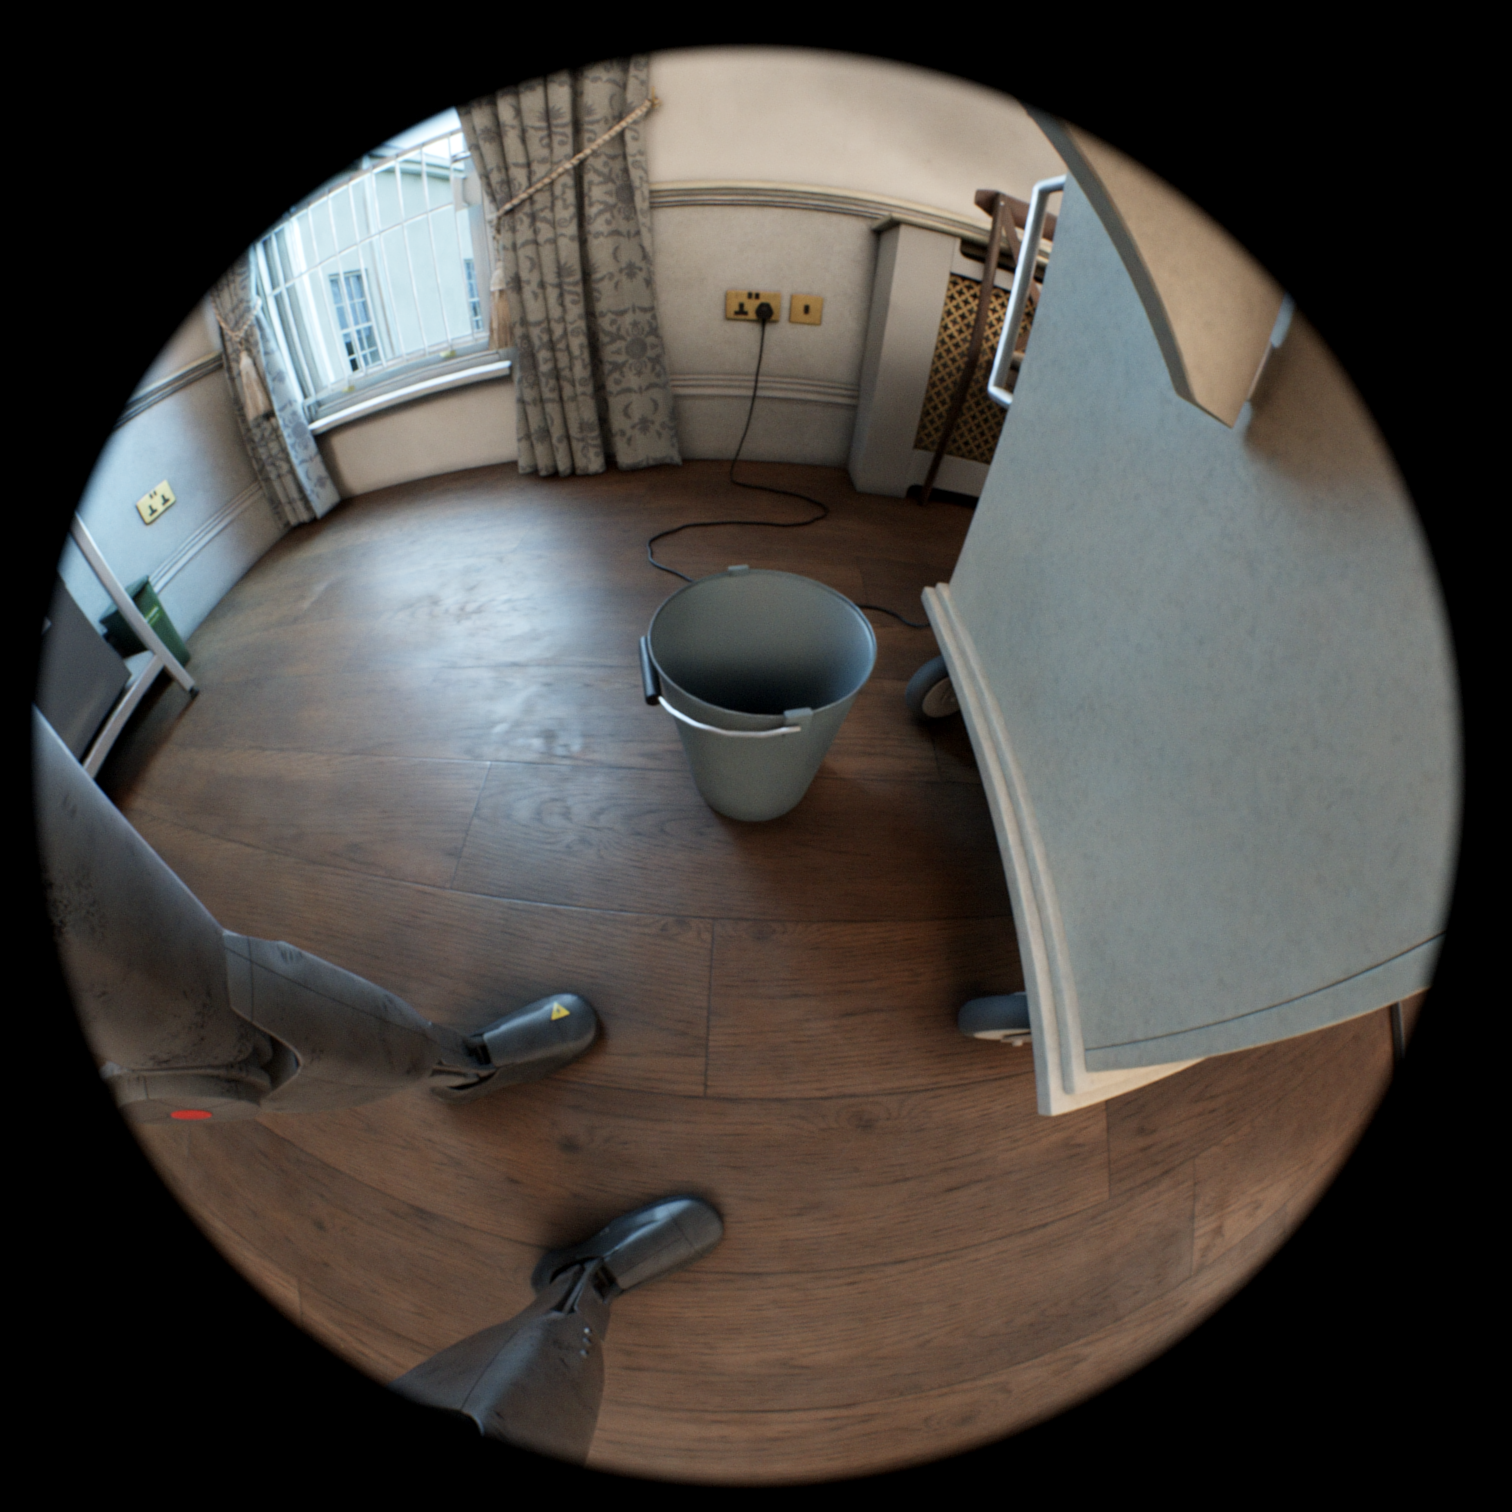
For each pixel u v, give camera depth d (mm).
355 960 421
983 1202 313
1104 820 272
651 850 537
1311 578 102
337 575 915
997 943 481
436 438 1181
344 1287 181
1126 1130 334
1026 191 466
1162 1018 186
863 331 916
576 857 526
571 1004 413
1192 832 190
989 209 458
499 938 463
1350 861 87
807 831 559
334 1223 229
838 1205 323
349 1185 265
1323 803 105
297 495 1046
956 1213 309
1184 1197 260
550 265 650
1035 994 294
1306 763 116
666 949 472
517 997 428
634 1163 342
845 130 425
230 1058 87
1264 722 142
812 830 560
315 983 156
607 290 746
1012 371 623
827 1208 322
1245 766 155
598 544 926
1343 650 91
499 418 1167
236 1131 248
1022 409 327
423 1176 297
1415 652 53
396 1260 227
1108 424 223
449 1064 265
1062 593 318
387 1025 202
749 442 1204
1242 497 133
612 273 715
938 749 640
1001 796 390
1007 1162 336
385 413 1053
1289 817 125
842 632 472
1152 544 211
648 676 406
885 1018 436
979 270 600
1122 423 209
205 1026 76
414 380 1013
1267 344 73
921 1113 376
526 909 485
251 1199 201
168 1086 57
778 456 1239
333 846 502
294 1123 287
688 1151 354
